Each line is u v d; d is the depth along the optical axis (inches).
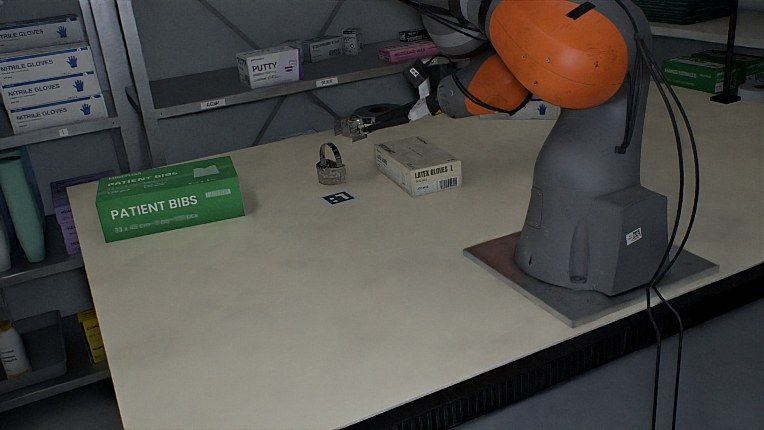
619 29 40.62
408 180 64.01
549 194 45.67
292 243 57.24
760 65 97.52
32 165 92.82
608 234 43.71
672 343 74.96
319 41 97.08
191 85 90.10
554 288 45.85
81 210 68.55
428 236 56.19
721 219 54.37
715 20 99.68
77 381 85.35
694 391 67.58
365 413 36.95
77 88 76.13
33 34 77.71
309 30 103.74
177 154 100.80
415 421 36.79
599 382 70.07
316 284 50.46
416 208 61.67
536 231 47.03
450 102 62.44
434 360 40.74
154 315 48.41
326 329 44.83
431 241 55.30
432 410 37.02
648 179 63.10
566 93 40.93
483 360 40.32
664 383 69.05
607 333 41.91
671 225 54.17
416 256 53.14
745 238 51.16
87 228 64.13
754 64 96.91
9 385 83.45
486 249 51.86
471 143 77.05
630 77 41.69
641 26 41.91
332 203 64.45
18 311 97.78
